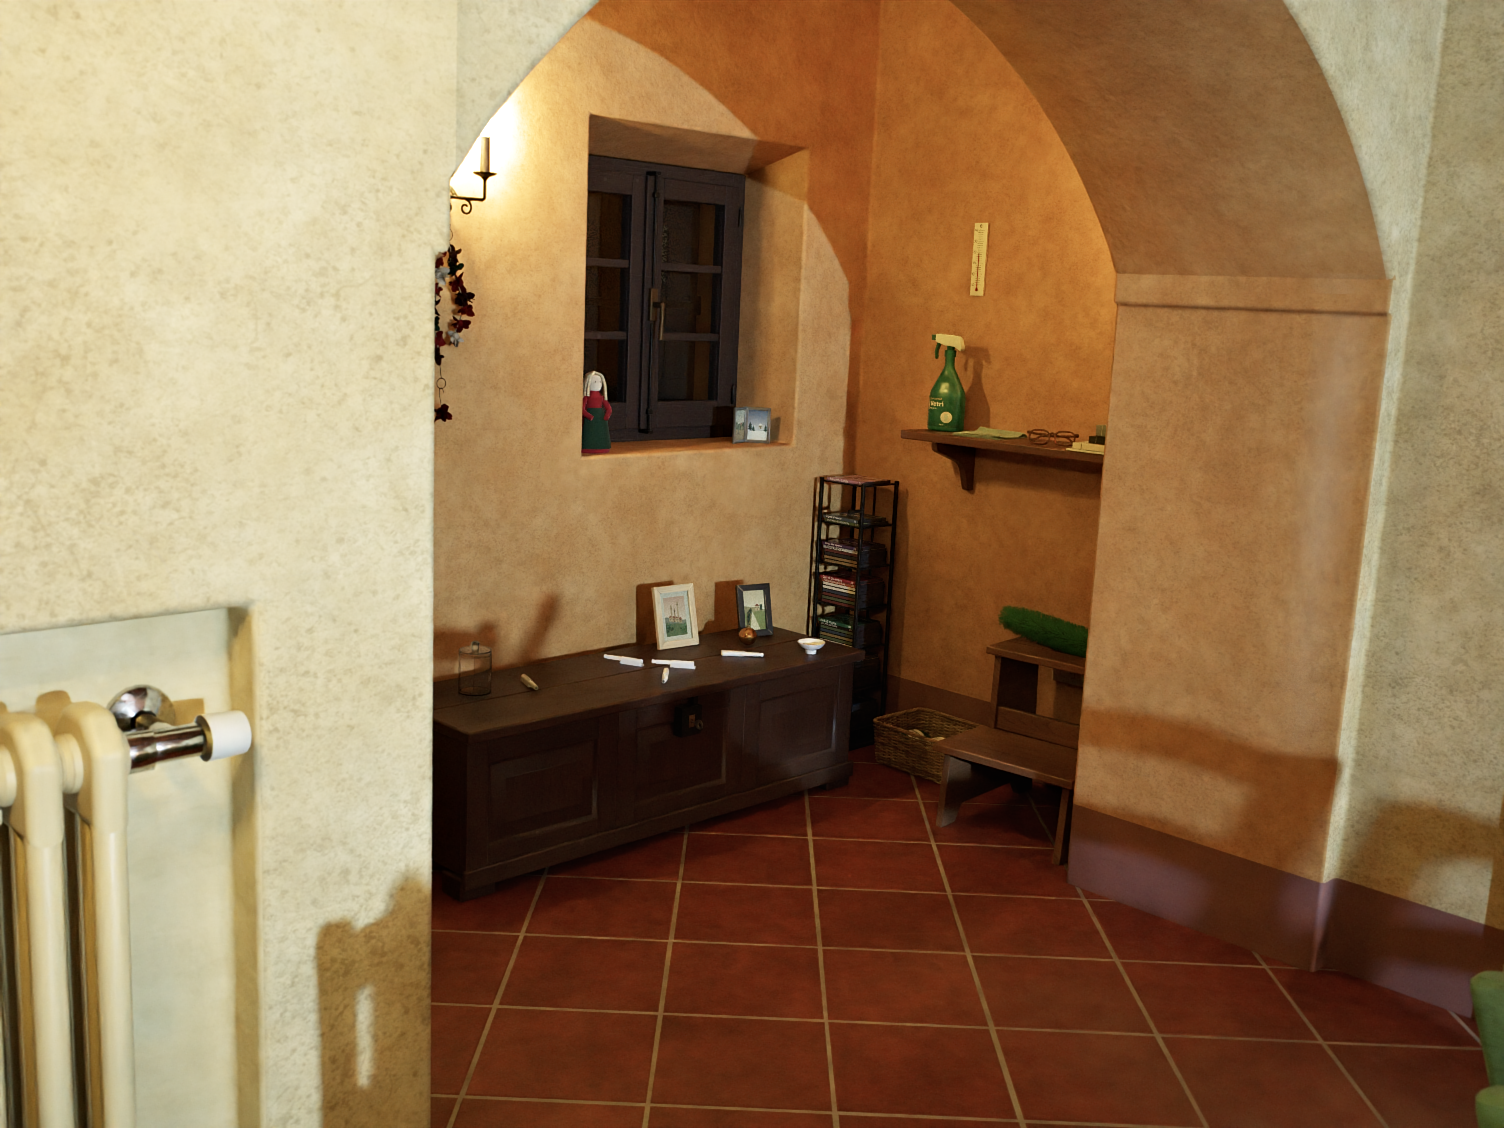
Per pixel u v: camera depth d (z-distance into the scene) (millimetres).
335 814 1273
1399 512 2799
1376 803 2885
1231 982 2898
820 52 4059
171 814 1229
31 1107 1094
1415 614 2796
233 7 1099
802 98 4038
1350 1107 2454
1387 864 2881
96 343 1067
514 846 3180
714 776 3605
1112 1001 2795
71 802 1091
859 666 4308
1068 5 2472
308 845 1259
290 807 1241
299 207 1161
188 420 1125
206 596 1158
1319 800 2911
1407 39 2574
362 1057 1334
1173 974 2922
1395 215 2656
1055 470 3934
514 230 3435
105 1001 1090
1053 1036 2649
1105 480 3193
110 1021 1093
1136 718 3193
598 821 3344
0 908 1093
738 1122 2326
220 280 1125
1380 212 2615
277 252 1154
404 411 1258
